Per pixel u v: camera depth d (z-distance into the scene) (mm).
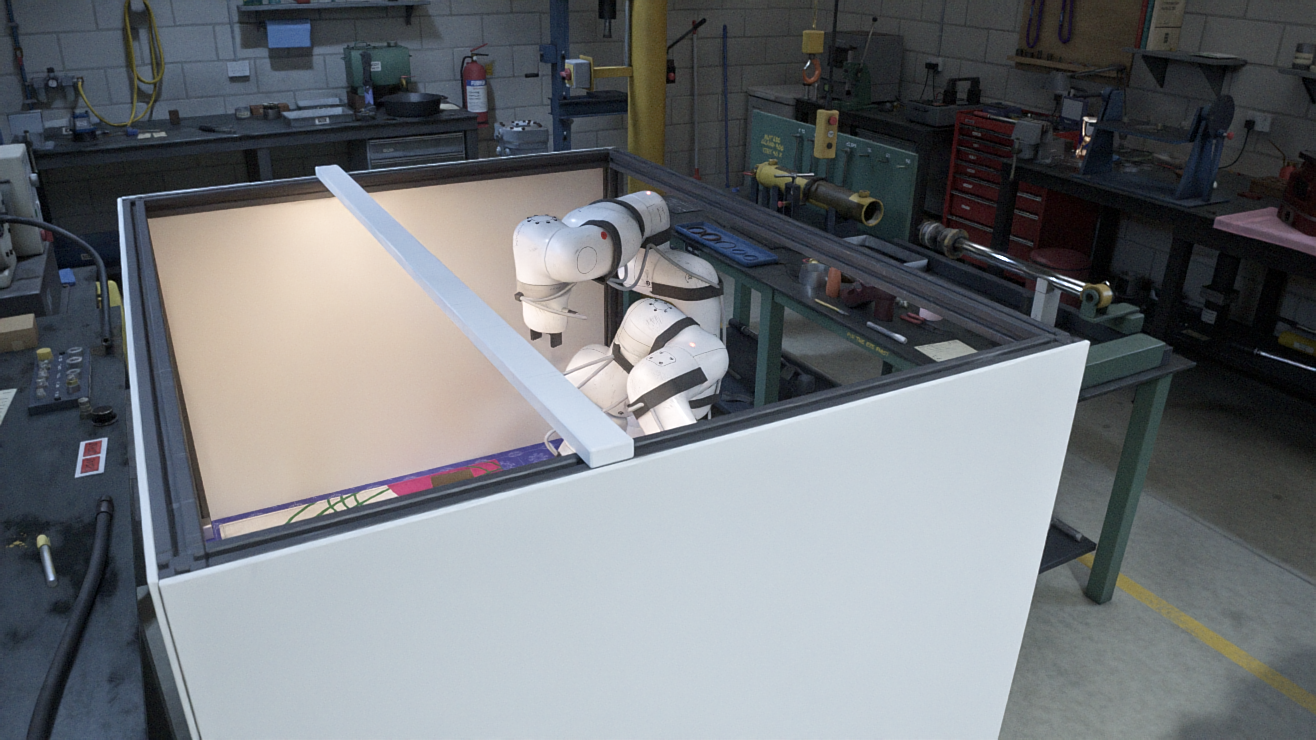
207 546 594
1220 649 2668
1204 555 3098
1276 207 3824
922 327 2705
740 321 4400
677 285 1440
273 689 622
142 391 794
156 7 5037
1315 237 3407
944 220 5623
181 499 642
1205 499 3421
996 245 4689
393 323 1682
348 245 1590
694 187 1491
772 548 812
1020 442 936
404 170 1566
